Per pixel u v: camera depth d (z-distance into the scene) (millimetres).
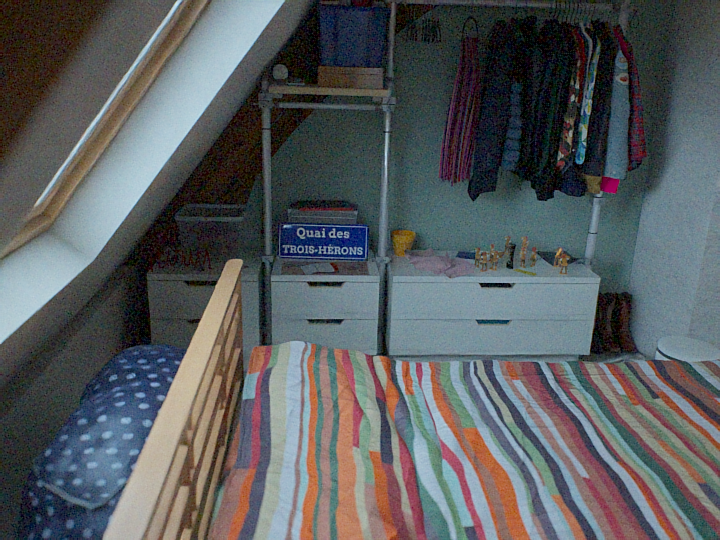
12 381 2418
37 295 1656
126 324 3592
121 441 1731
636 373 2481
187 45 1848
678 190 3563
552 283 3476
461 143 3422
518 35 3164
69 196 1918
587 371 2477
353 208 3665
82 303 2947
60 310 2197
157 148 1926
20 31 257
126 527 1029
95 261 2111
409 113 3691
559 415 2149
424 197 3842
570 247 4000
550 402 2254
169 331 3397
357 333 3475
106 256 2360
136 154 1927
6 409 2229
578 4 3274
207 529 1715
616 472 1860
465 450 1947
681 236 3530
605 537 1602
